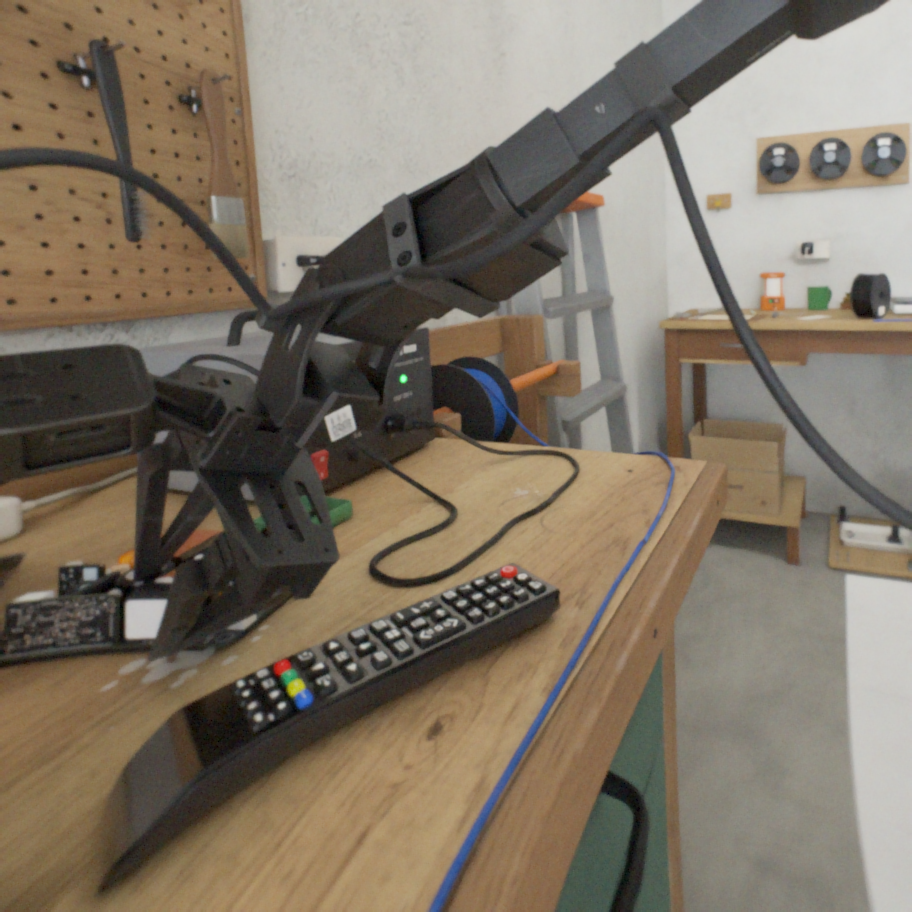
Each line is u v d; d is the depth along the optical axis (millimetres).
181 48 713
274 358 309
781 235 2597
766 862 1183
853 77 2445
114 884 248
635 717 516
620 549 454
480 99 1336
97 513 565
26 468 252
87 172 629
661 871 587
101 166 231
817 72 2488
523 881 227
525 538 477
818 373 2600
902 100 2393
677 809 647
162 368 583
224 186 714
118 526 533
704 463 631
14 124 592
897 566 2145
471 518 517
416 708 300
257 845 245
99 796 280
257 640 360
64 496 573
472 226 284
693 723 1491
